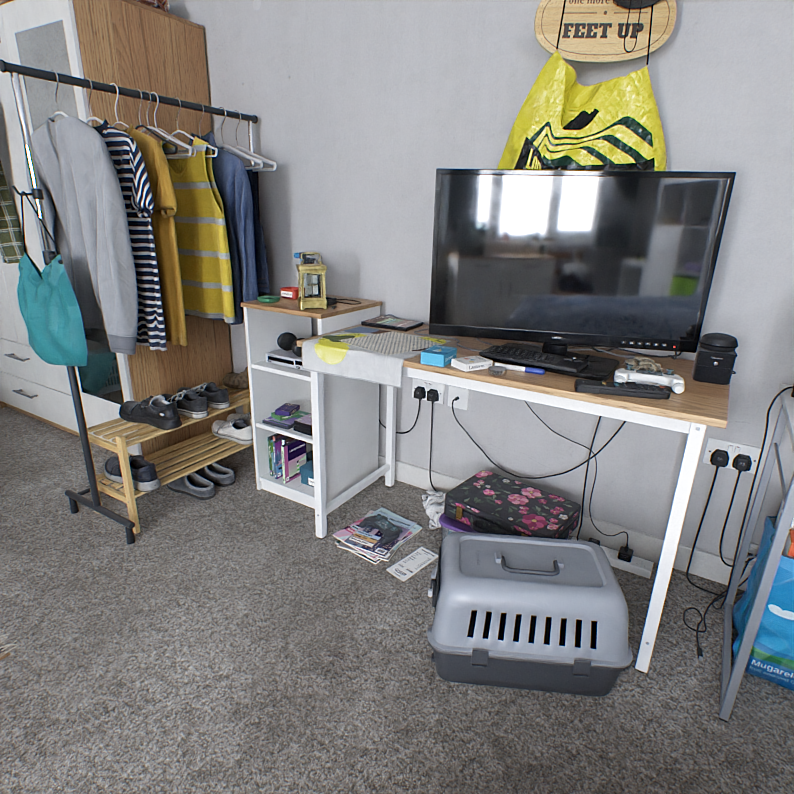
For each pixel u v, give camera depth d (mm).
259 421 2177
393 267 2099
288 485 2186
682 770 1157
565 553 1405
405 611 1597
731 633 1514
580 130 1443
